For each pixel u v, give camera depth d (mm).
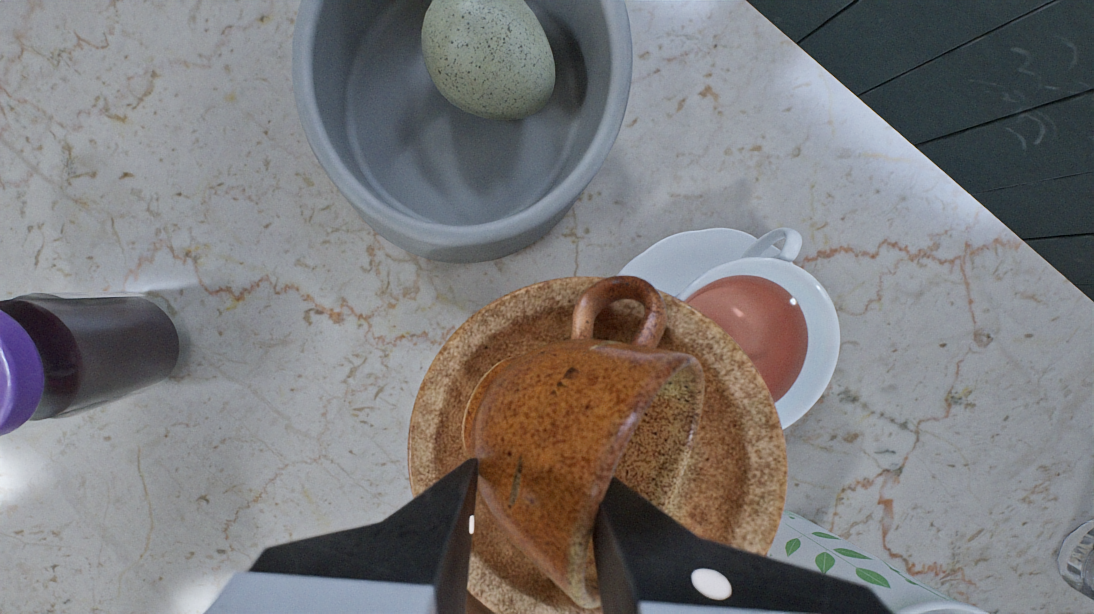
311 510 323
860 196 281
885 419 303
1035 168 499
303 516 323
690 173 281
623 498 99
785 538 286
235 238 293
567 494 102
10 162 288
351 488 319
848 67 529
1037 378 297
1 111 283
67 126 284
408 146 264
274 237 292
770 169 279
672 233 287
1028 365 296
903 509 313
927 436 305
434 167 266
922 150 566
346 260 294
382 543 83
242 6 271
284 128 281
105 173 288
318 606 67
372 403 309
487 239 220
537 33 206
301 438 314
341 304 298
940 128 528
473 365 184
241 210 290
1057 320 291
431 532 87
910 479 310
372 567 77
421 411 180
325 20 214
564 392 114
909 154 276
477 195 268
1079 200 502
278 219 290
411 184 268
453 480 113
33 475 322
